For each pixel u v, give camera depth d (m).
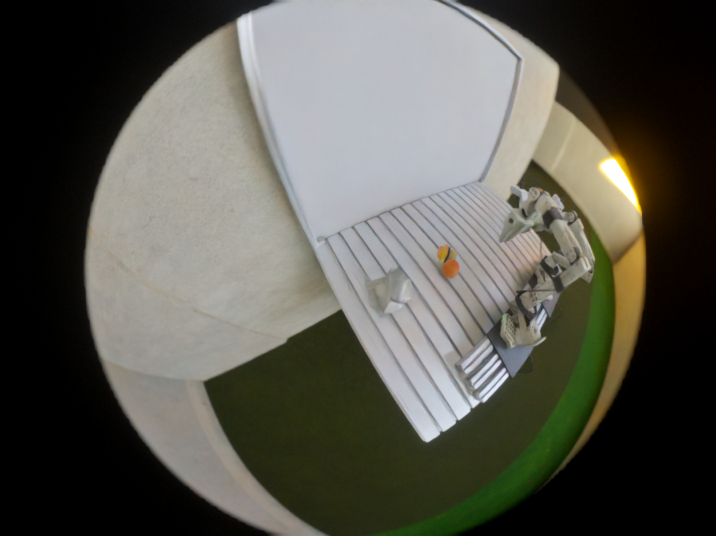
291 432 0.776
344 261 0.452
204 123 0.122
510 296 0.384
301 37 0.064
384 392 0.945
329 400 0.921
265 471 0.515
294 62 0.105
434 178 0.503
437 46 0.110
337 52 0.112
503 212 0.546
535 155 2.465
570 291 1.126
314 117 0.211
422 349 0.342
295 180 0.300
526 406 0.688
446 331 0.358
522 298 0.265
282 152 0.223
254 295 0.566
